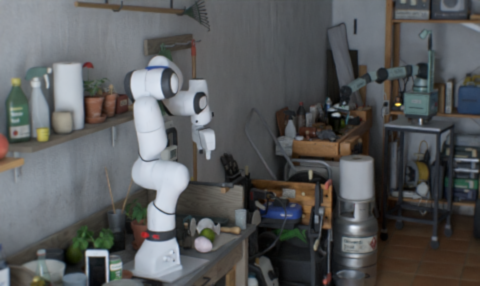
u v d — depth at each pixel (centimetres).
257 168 589.5
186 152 467.3
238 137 548.2
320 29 741.4
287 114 621.9
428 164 772.8
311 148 611.1
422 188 733.6
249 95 564.8
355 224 555.9
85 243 322.1
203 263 339.5
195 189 404.0
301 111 652.0
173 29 441.5
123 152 394.9
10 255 312.3
